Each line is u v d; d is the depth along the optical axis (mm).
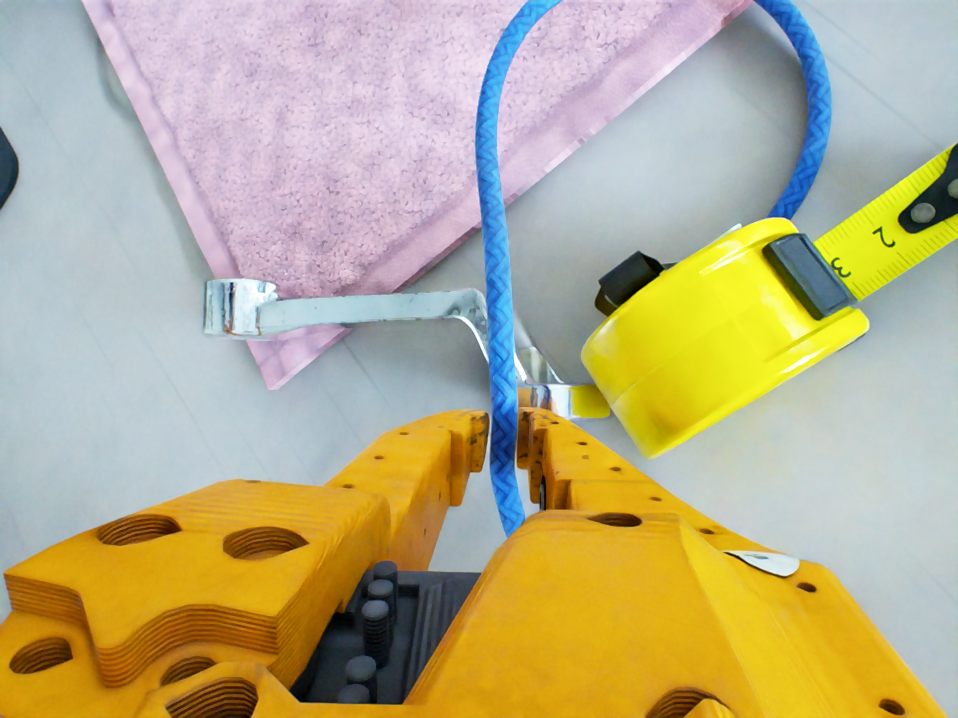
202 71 230
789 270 111
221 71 226
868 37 146
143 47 244
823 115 145
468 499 185
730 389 109
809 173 146
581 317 172
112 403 252
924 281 140
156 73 240
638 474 91
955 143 130
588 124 169
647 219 166
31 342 275
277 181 213
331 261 203
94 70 262
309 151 208
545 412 118
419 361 193
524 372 151
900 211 135
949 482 137
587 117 169
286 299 185
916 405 140
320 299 180
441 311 164
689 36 158
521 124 177
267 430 218
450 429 107
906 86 142
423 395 192
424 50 191
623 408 127
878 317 143
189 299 235
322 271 204
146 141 248
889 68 144
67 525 261
